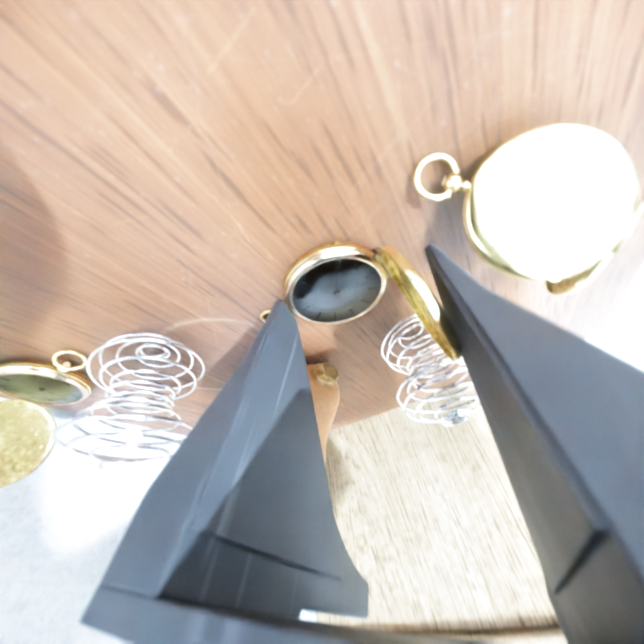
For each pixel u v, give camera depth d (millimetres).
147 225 74
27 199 64
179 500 51
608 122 69
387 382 186
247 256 88
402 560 224
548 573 57
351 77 55
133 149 60
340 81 56
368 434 298
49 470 151
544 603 169
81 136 56
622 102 65
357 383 180
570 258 64
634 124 70
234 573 52
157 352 121
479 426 244
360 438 301
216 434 60
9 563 122
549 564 53
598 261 68
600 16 52
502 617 176
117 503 171
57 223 70
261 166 67
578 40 54
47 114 52
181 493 52
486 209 67
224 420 63
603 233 61
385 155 69
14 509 132
